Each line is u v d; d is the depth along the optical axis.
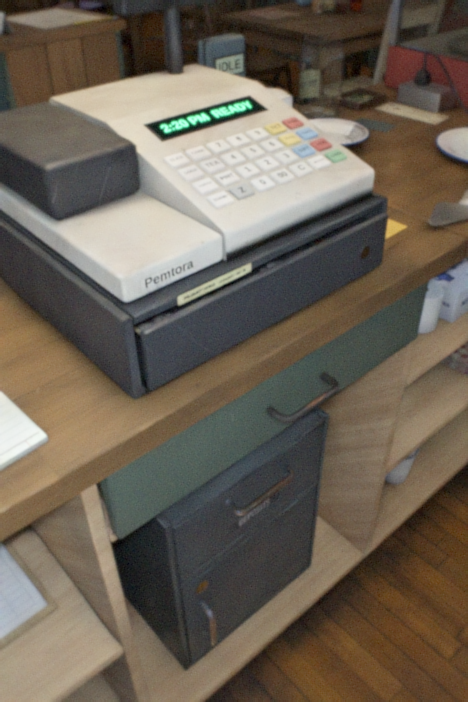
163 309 0.622
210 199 0.681
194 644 1.174
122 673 0.986
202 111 0.795
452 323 1.236
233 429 0.765
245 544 1.116
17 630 0.887
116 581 0.782
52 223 0.680
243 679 1.314
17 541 1.011
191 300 0.703
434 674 1.315
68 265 0.678
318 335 0.772
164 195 0.716
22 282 0.784
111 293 0.632
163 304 0.619
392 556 1.547
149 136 0.743
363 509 1.341
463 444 1.679
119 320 0.599
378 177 1.114
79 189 0.674
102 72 2.019
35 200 0.688
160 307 0.618
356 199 0.787
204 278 0.652
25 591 0.936
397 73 1.514
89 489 0.664
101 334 0.650
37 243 0.720
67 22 1.963
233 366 0.704
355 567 1.524
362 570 1.517
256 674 1.323
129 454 0.634
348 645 1.370
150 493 0.711
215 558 1.064
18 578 0.953
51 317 0.753
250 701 1.278
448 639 1.376
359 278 0.847
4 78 1.819
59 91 1.952
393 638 1.381
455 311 1.221
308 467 1.140
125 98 0.820
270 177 0.734
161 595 1.095
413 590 1.473
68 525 0.786
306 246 0.793
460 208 1.007
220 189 0.702
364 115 1.385
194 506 0.944
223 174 0.714
